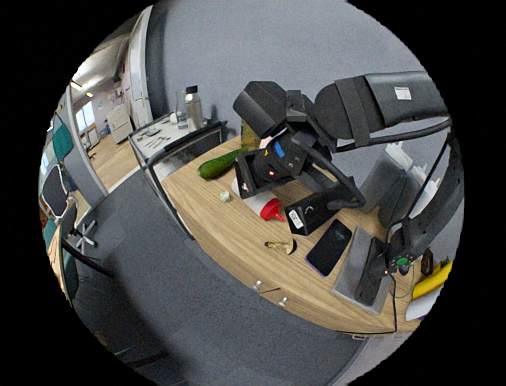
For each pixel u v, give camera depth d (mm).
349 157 398
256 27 235
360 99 78
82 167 709
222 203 361
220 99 588
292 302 316
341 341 416
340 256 259
